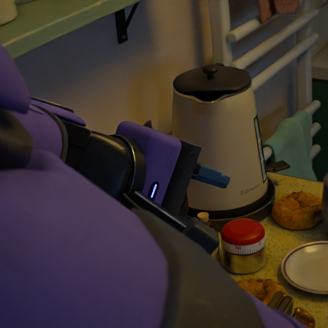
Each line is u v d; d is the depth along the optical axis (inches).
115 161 20.85
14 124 4.33
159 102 51.40
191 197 44.23
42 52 40.09
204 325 3.31
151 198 22.18
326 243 40.78
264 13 54.12
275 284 36.91
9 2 29.36
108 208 4.14
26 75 39.34
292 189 47.95
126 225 3.95
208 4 54.85
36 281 2.96
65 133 17.74
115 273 3.29
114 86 46.49
